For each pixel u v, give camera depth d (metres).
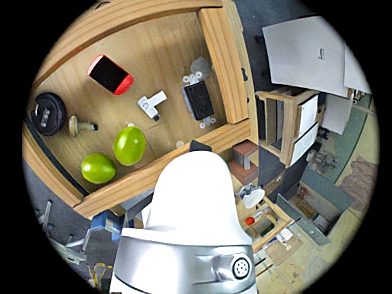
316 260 1.528
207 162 0.069
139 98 0.204
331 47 0.377
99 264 1.599
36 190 0.602
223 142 0.251
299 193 4.170
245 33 0.852
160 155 0.273
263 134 1.545
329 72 0.493
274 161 2.012
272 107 1.113
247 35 0.867
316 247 1.790
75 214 0.936
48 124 0.120
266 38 0.776
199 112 0.231
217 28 0.145
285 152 1.044
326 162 2.291
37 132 0.121
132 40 0.149
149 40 0.161
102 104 0.178
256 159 0.428
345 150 1.911
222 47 0.164
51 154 0.150
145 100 0.202
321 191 2.797
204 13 0.126
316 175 2.921
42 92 0.106
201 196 0.053
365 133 1.280
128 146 0.177
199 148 0.103
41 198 0.654
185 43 0.187
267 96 0.988
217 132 0.242
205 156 0.072
